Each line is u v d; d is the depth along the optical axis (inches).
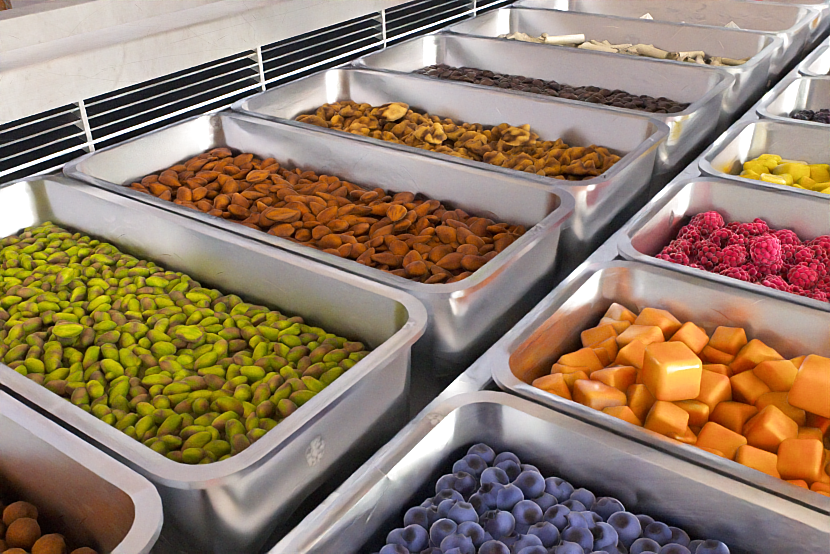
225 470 12.41
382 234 21.35
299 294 18.44
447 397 17.13
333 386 14.18
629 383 17.83
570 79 34.08
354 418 15.19
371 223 22.36
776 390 17.51
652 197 28.04
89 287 19.87
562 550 13.73
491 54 35.80
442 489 15.36
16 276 20.64
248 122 27.03
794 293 21.36
